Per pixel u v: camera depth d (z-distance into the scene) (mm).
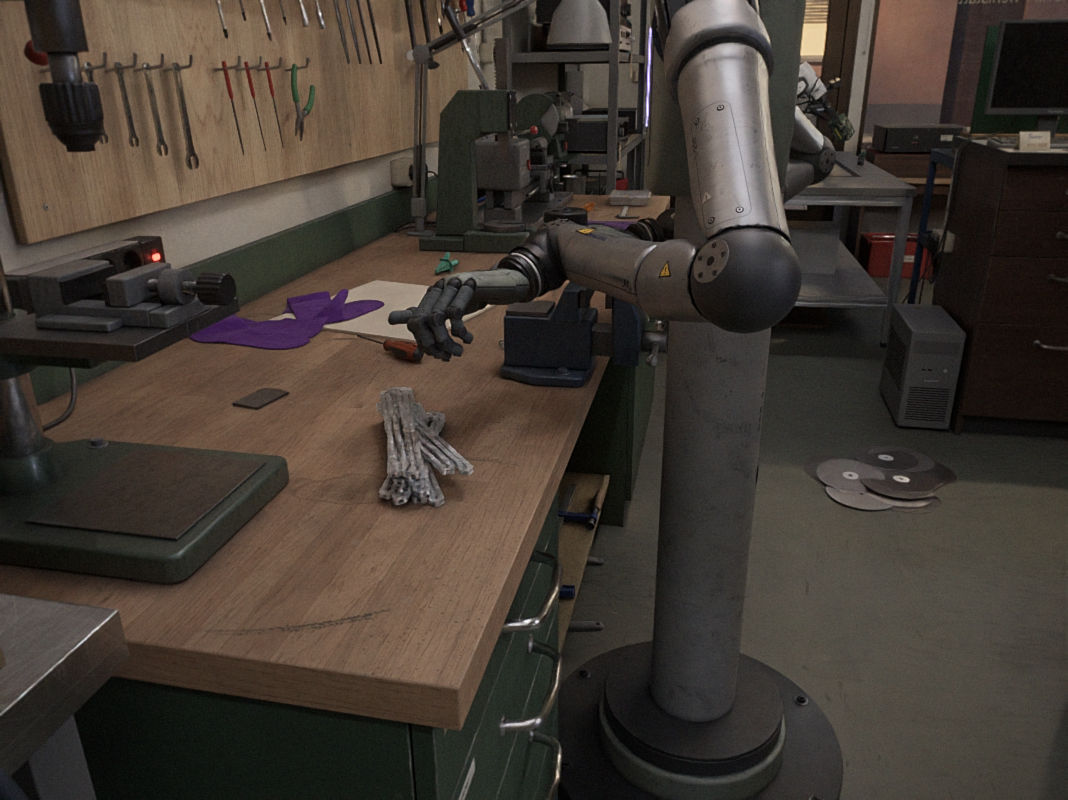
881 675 1746
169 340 677
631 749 1421
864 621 1918
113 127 1155
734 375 1205
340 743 621
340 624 634
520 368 1134
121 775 690
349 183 1962
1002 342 2719
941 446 2796
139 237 1234
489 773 786
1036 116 2885
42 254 1075
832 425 2972
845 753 1549
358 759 623
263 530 766
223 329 1351
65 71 638
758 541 2249
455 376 1149
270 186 1615
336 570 703
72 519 727
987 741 1571
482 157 2142
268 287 1599
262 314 1458
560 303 1080
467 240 1928
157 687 642
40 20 617
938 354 2814
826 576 2090
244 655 601
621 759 1438
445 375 1153
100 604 662
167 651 614
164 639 620
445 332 890
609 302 1063
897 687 1712
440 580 688
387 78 2085
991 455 2726
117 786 696
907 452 2750
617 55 3145
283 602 661
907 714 1640
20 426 772
